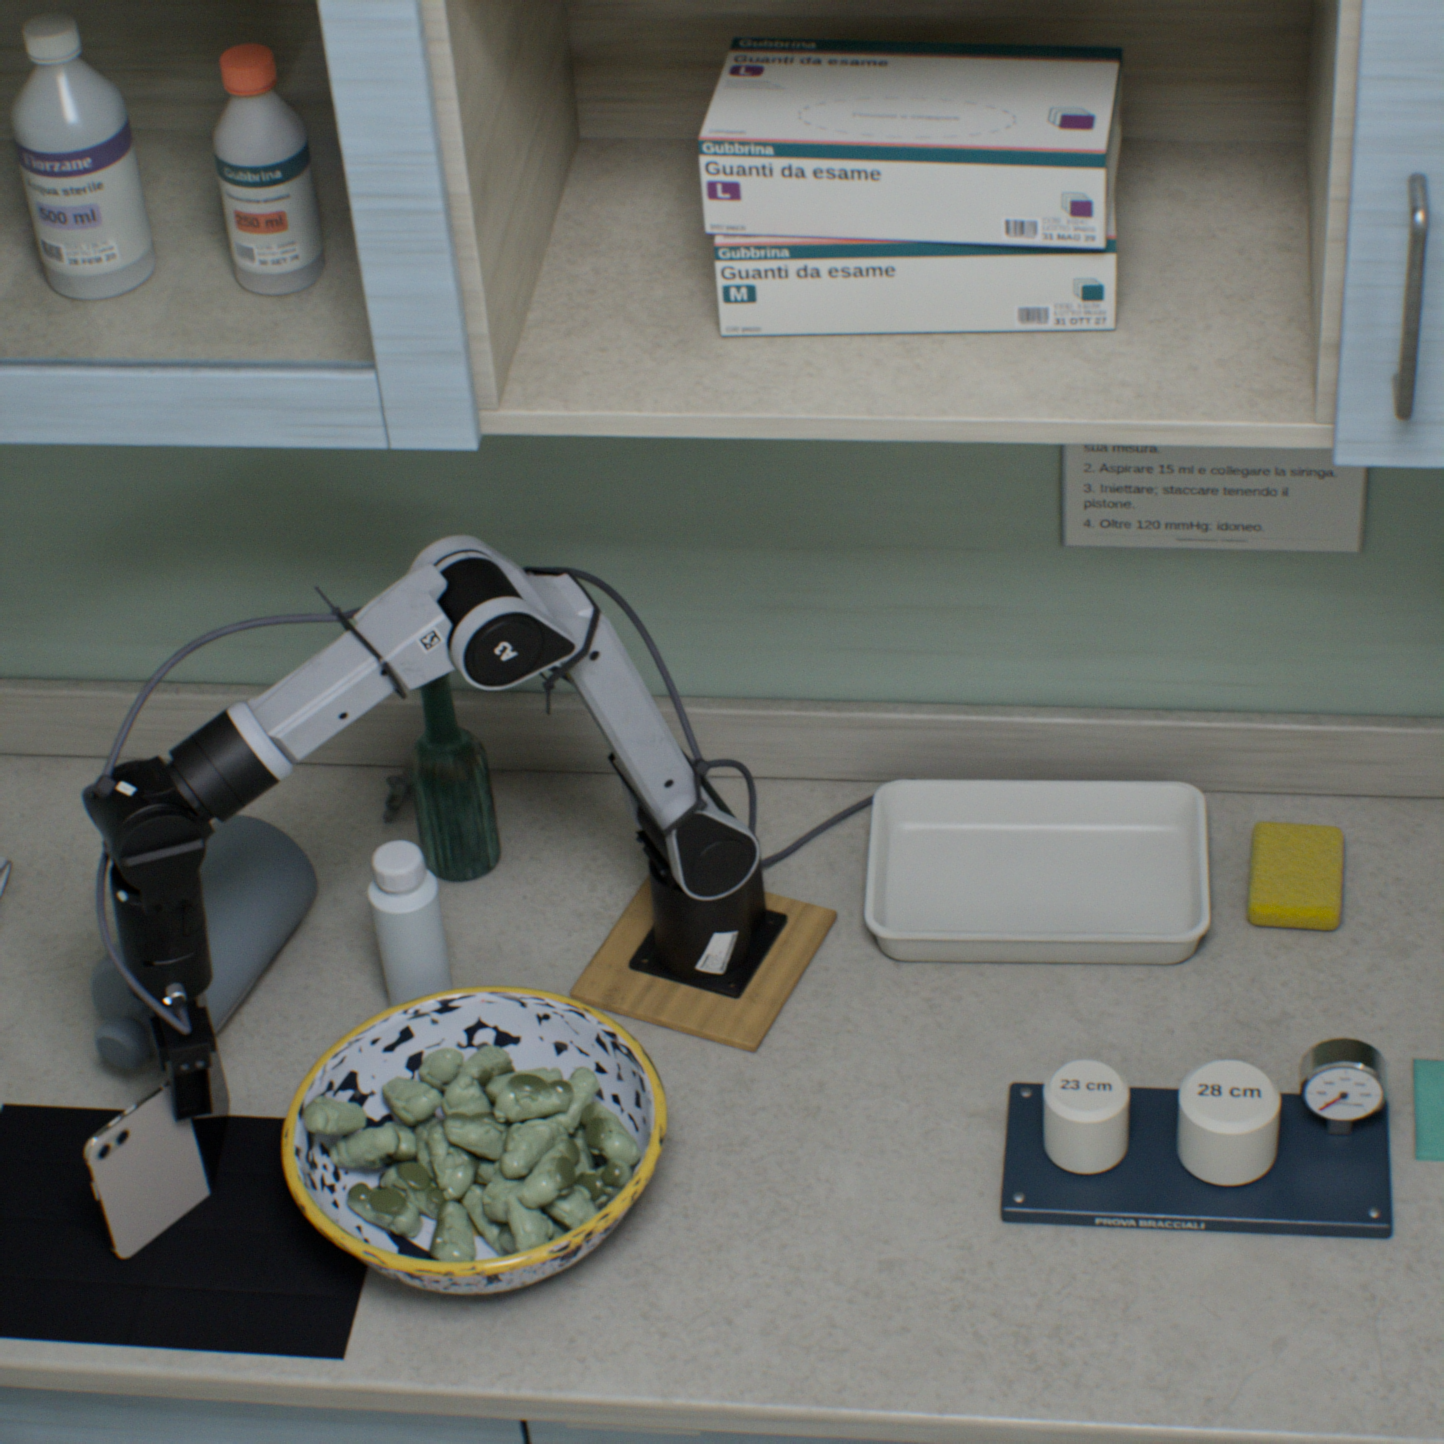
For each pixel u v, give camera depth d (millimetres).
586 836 2486
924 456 2324
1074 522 2340
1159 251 2019
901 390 1922
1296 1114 2202
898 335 1967
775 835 2472
